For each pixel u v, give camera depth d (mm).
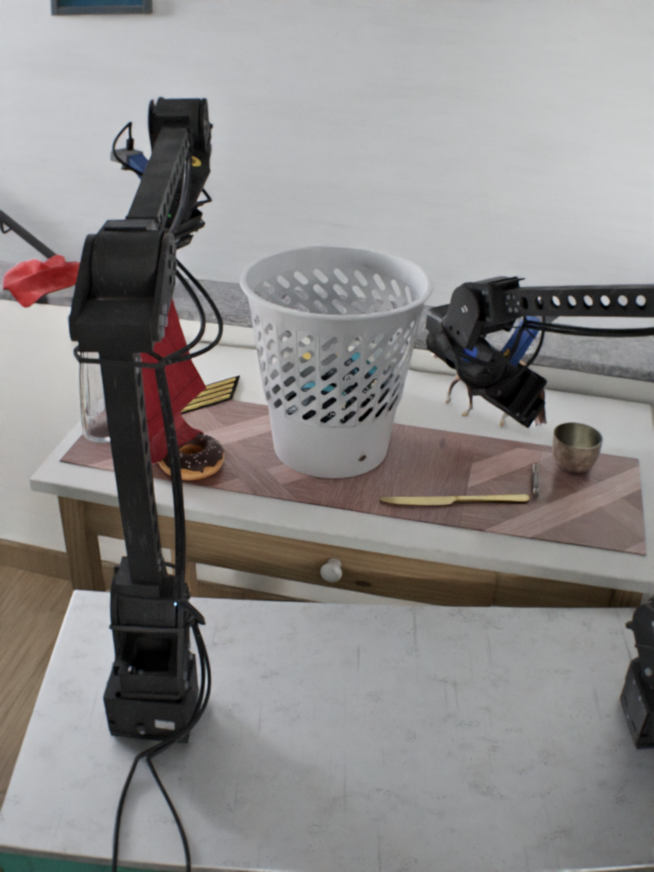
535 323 1163
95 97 2850
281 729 1087
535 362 1752
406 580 1404
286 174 2839
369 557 1399
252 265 1439
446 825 966
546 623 1254
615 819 965
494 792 1005
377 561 1399
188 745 1060
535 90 2525
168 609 1021
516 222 2739
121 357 836
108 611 1257
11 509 2306
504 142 2625
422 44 2537
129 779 1003
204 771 1027
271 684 1151
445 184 2735
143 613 1016
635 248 2682
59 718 1084
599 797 994
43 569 2369
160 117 1135
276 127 2769
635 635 1051
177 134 1113
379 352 1557
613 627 1245
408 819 974
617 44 2396
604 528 1374
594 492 1456
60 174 3018
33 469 2217
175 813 966
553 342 1795
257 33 2631
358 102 2671
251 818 972
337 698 1133
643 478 1498
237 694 1134
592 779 1017
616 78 2446
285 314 1308
